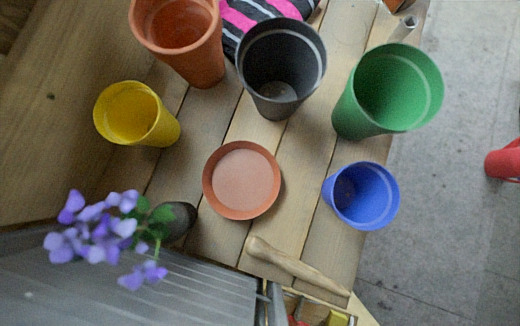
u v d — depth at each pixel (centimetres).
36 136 21.6
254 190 31.8
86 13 22.3
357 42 35.4
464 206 115.8
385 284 110.1
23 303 15.6
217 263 85.1
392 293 109.6
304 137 33.1
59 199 26.5
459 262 111.8
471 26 130.5
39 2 19.3
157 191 31.8
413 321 107.8
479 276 111.0
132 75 31.1
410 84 25.6
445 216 115.0
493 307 109.1
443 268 111.4
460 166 118.7
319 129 33.3
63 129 24.0
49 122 22.4
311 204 31.8
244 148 32.6
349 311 63.3
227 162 32.3
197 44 22.3
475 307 108.9
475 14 131.7
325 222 31.4
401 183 117.2
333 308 62.2
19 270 18.6
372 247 112.5
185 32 30.3
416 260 111.8
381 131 22.5
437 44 128.7
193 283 24.7
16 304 15.4
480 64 127.2
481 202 116.1
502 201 116.4
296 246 30.9
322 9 36.2
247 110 33.7
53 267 20.1
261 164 32.3
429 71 23.2
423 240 113.2
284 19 23.2
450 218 114.9
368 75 27.9
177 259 29.0
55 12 19.7
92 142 28.3
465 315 108.4
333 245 31.0
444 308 108.8
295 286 30.2
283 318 22.5
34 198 23.5
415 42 35.5
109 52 26.3
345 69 34.7
